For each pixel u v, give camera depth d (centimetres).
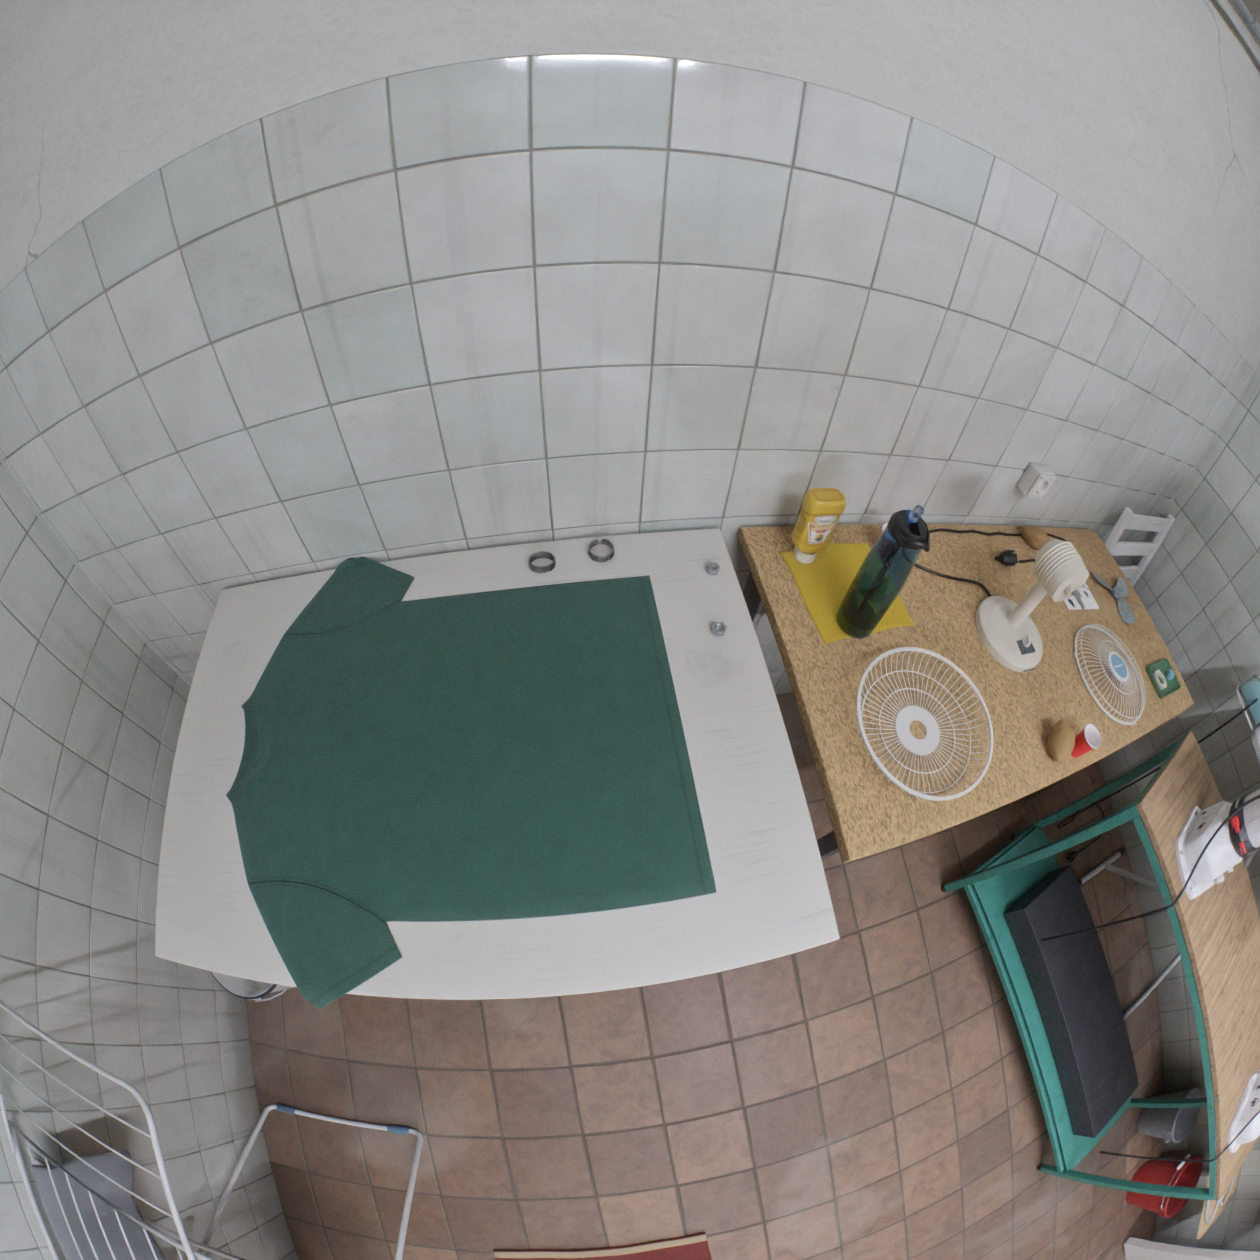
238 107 21.0
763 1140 84.0
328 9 15.2
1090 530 106.7
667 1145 84.1
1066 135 27.5
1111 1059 63.1
